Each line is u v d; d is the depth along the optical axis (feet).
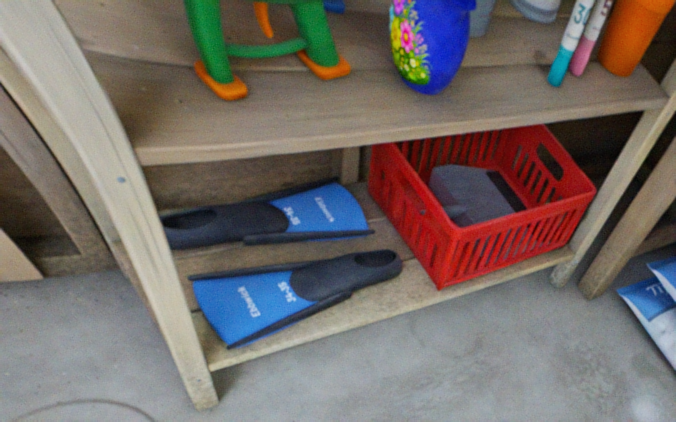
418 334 3.806
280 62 2.074
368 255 3.326
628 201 5.499
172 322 2.327
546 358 4.136
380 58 2.311
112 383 2.941
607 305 4.669
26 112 2.382
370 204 3.639
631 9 2.736
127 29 1.865
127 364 3.014
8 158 2.734
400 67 2.208
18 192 2.849
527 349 4.109
